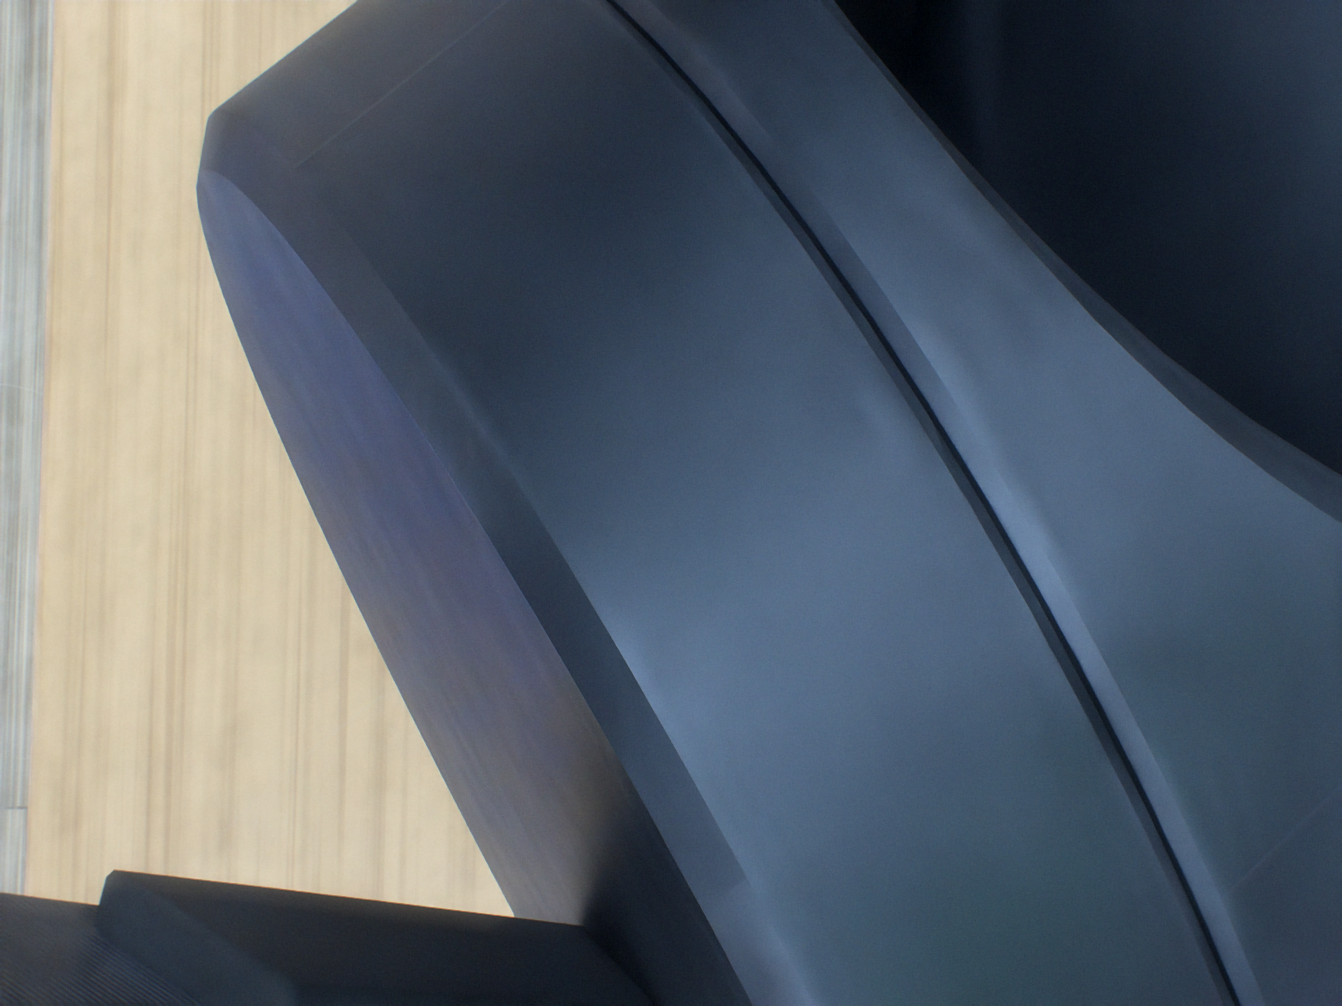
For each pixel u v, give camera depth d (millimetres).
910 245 82
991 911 78
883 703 78
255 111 96
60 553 209
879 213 83
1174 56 107
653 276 82
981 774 78
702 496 79
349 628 196
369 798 193
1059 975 79
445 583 97
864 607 78
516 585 80
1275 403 105
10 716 1386
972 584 79
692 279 82
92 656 207
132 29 211
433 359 82
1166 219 108
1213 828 80
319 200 88
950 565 79
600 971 104
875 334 82
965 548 79
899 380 81
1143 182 109
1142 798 81
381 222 86
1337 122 102
